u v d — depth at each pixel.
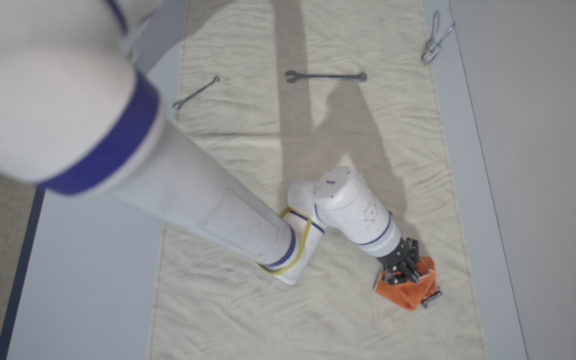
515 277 0.717
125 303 0.703
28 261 0.730
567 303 0.585
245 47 0.923
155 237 0.749
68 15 0.160
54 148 0.179
